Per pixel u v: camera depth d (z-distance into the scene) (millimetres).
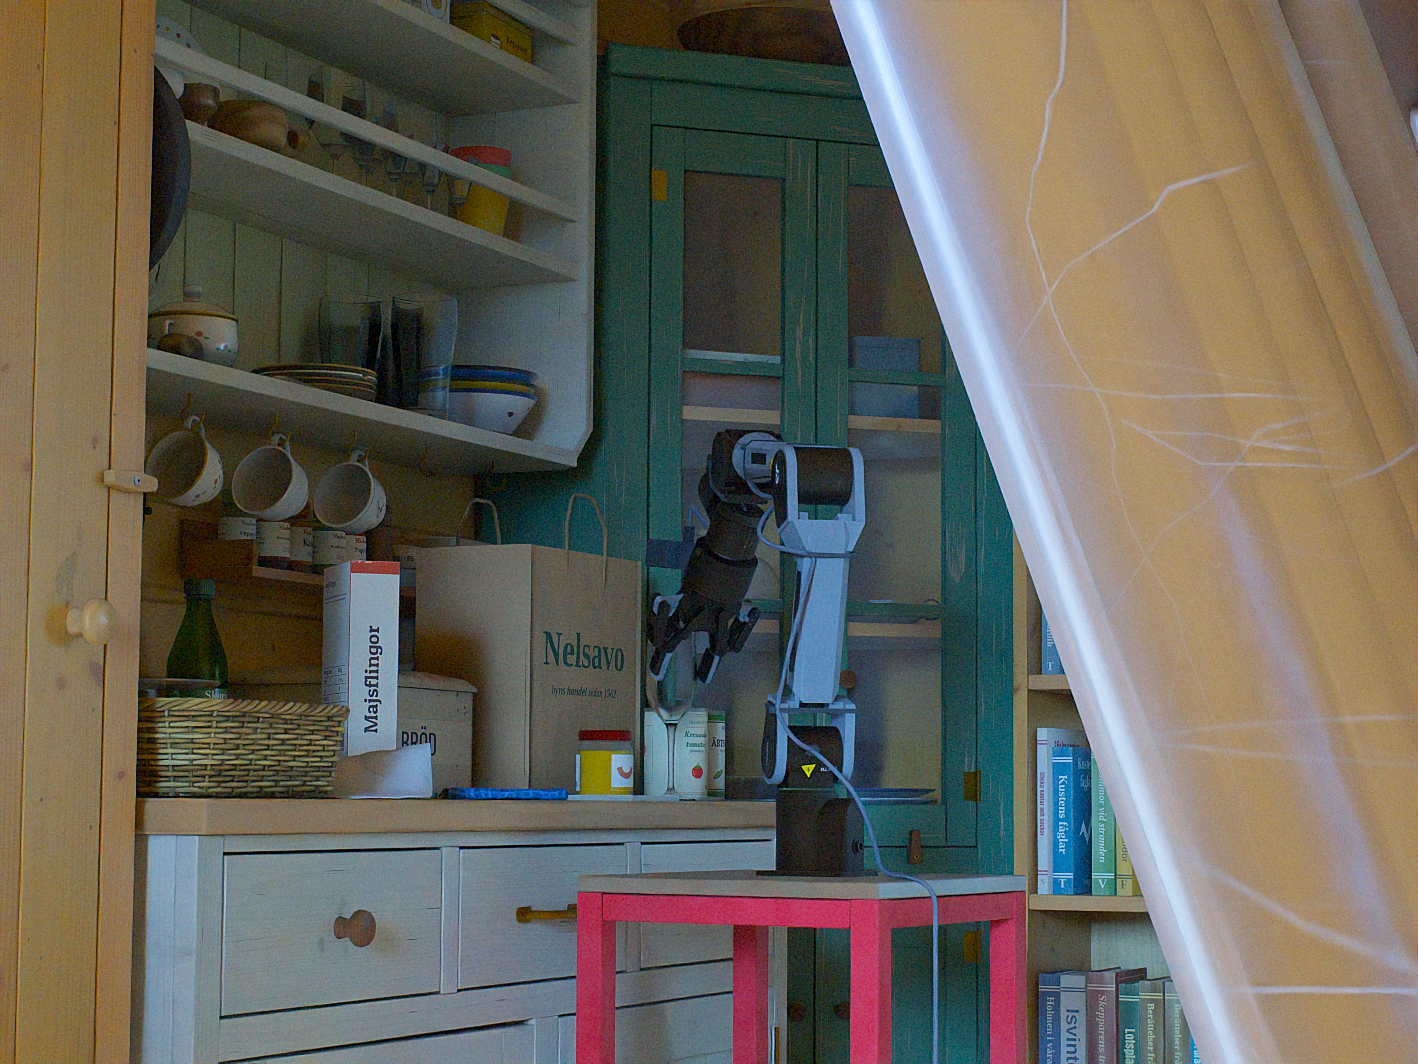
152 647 3095
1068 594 198
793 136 3787
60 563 2245
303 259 3366
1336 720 185
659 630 3184
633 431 3673
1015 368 199
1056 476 197
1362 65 253
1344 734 185
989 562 3832
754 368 3740
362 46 3344
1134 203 194
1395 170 250
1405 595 188
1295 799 185
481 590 3327
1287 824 185
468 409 3447
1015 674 3746
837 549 2827
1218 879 189
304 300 3365
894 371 3809
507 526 3712
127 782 2316
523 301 3623
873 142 3826
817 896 2670
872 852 3738
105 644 2298
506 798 2874
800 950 3690
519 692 3299
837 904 2660
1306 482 189
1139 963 3922
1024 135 197
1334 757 185
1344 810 184
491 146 3663
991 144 199
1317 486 189
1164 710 191
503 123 3658
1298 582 187
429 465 3559
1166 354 192
